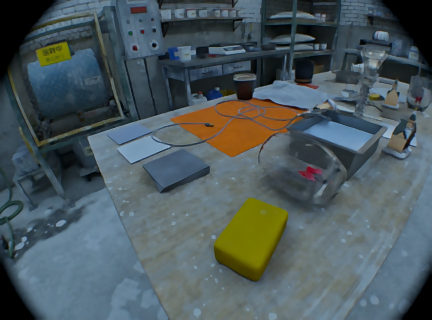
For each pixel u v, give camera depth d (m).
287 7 3.028
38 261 1.162
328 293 0.203
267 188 0.349
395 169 0.368
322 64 3.509
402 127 0.384
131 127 0.608
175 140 0.524
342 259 0.233
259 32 2.941
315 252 0.245
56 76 1.178
